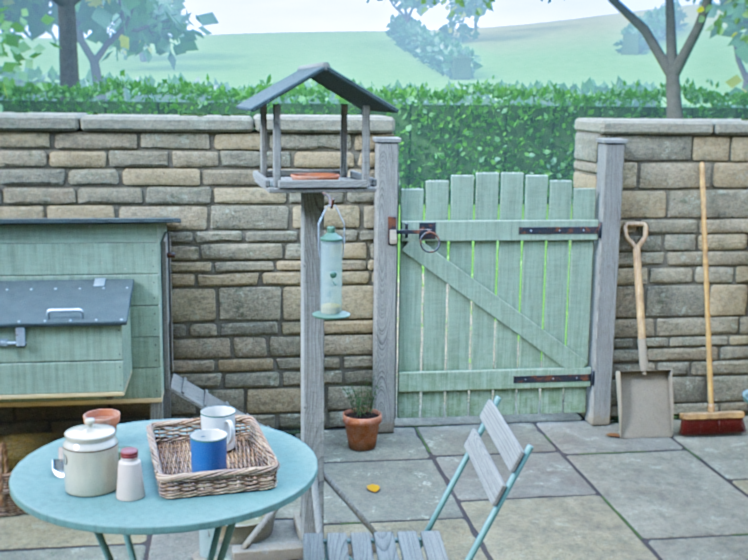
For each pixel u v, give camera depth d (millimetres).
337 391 4964
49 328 3731
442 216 4820
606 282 4951
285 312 4862
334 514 3974
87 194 4638
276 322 4877
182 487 2251
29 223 3925
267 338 4884
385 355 4861
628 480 4360
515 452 2344
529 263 4920
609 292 4962
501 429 2506
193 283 4779
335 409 4993
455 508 4045
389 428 4928
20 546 3665
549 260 4931
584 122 5125
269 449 2405
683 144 4989
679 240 5071
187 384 4547
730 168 5044
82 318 3738
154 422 2591
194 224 4729
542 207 4880
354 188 3200
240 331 4847
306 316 3430
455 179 4798
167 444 2582
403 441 4824
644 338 4926
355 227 4850
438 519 3945
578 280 4970
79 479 2246
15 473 2394
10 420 4773
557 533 3822
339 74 3079
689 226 5067
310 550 2597
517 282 4928
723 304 5165
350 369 4969
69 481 2259
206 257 4764
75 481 2250
